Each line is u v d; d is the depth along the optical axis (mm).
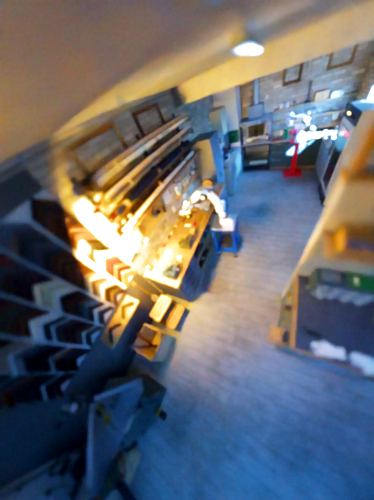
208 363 1930
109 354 1844
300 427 1289
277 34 1083
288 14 629
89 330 1556
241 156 4448
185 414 1640
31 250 1041
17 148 738
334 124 3267
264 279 2428
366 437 1114
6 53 185
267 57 1494
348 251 781
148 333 2201
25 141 699
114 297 1802
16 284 974
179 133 2091
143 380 1788
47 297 1159
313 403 1364
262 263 2622
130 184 1508
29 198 1005
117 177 1651
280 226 2985
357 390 1309
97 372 1700
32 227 1025
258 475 1179
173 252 2349
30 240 1024
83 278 1441
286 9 552
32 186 1009
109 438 1080
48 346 1185
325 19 1154
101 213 1526
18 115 385
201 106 3077
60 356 1274
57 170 1133
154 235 2386
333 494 996
